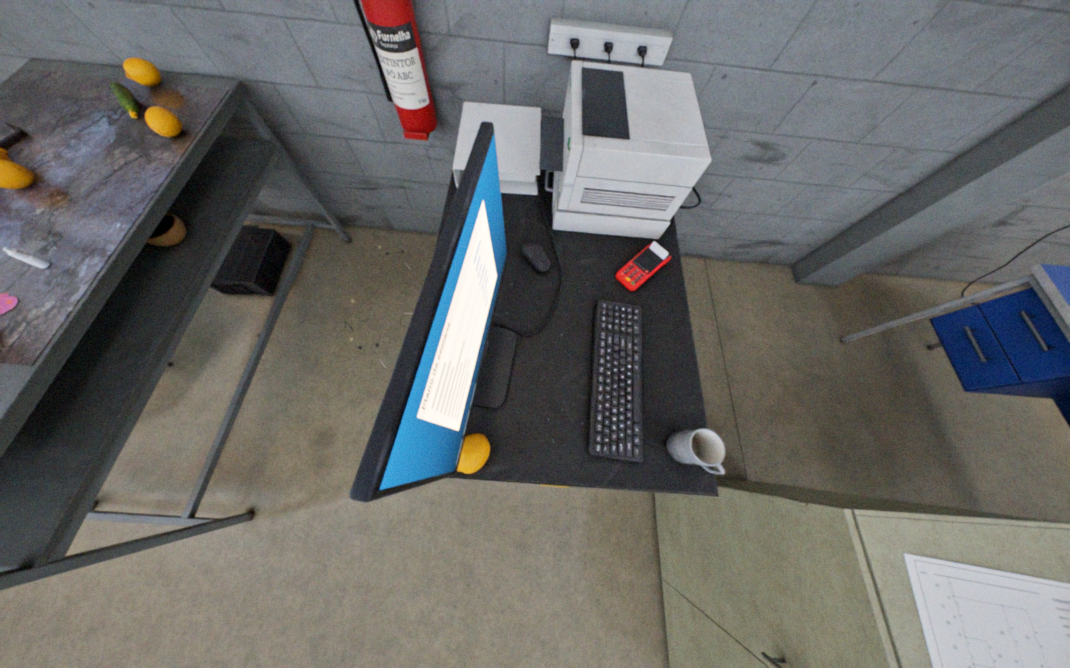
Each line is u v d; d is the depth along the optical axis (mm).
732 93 1086
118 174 880
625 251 882
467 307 428
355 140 1356
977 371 1265
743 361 1706
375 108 1219
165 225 1002
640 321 782
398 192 1622
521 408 695
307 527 1297
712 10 890
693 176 703
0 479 755
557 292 816
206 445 1393
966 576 572
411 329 295
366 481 243
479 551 1299
